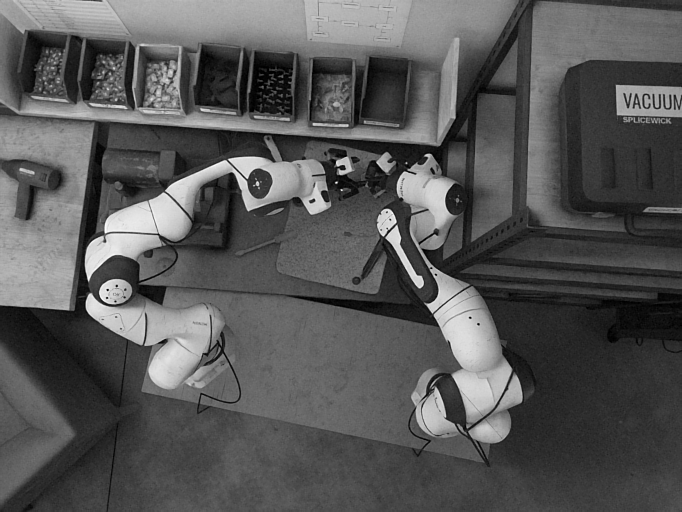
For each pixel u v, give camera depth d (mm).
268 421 2689
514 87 1493
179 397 1861
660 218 1016
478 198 1447
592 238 1027
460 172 1847
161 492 2641
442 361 1887
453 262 1552
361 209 1885
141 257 1858
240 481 2652
